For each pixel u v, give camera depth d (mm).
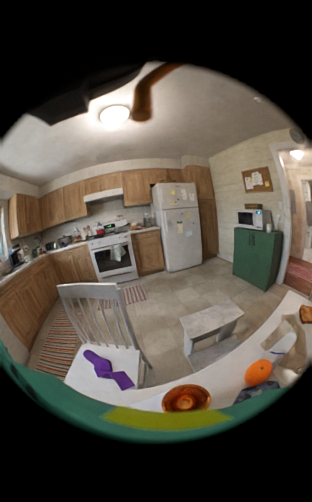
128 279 2281
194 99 445
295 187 1167
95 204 2375
